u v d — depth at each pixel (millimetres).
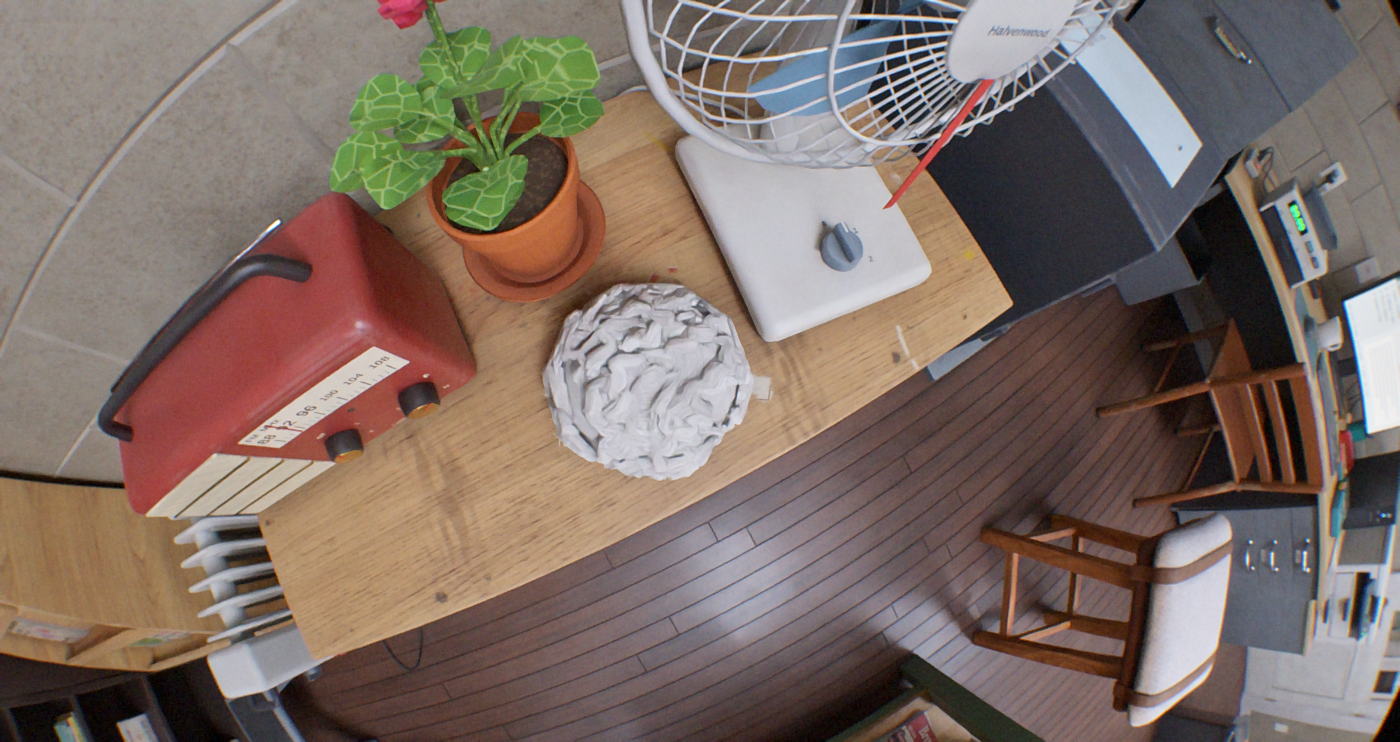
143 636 364
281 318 200
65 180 125
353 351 210
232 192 274
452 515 335
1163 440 1110
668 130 416
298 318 200
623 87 441
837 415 357
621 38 376
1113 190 272
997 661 968
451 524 333
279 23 188
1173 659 383
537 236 291
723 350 307
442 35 166
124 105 136
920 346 370
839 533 1068
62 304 182
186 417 185
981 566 1039
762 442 352
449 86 230
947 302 380
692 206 397
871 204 361
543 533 334
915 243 354
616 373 293
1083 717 884
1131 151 272
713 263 384
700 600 1032
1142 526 1041
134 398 186
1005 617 897
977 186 433
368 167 189
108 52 98
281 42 201
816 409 358
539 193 302
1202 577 411
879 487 1094
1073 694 913
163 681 677
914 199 404
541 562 329
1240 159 546
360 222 232
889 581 1037
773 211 357
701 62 454
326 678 933
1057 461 1103
